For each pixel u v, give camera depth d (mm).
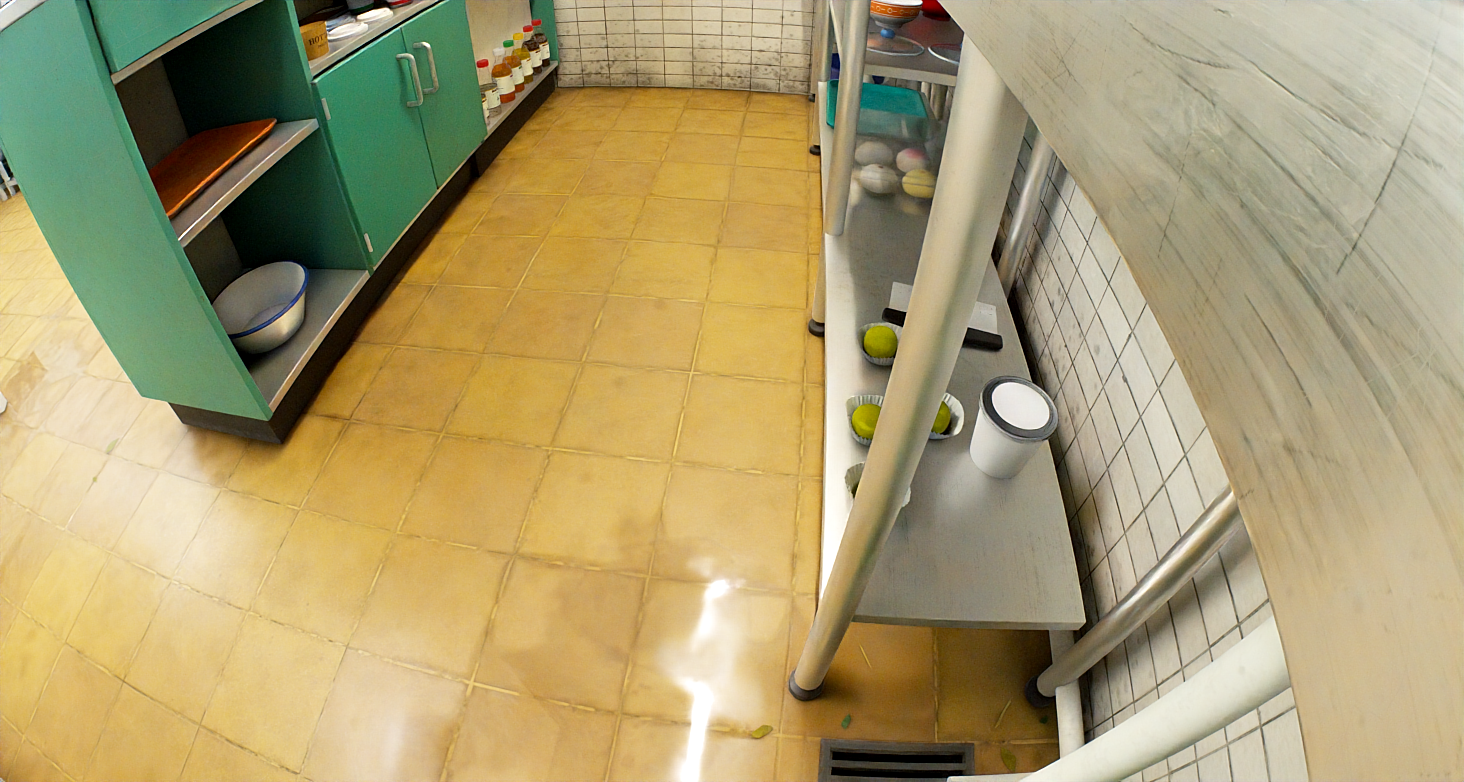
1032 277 1053
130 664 724
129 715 666
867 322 907
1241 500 65
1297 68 51
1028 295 1070
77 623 756
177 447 1042
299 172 1057
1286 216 57
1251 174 64
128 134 581
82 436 1059
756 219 1509
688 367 1166
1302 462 54
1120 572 662
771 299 1296
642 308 1283
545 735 722
